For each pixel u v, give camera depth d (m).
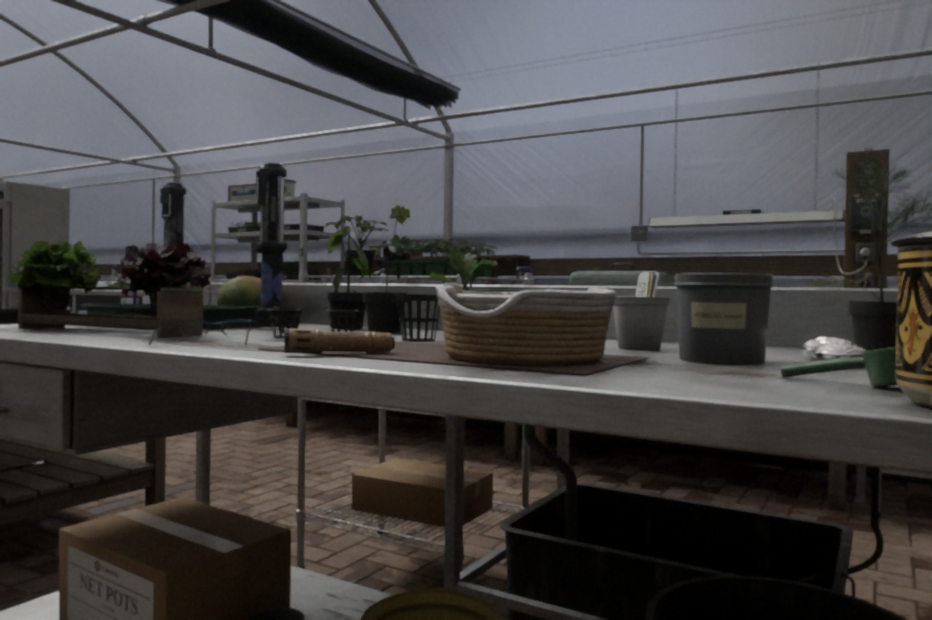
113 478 2.577
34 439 1.155
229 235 5.420
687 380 0.710
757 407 0.563
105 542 1.363
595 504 2.164
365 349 0.922
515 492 3.288
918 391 0.547
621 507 2.122
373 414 5.289
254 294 1.686
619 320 1.094
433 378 0.722
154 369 0.955
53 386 1.126
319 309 1.734
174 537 1.396
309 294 1.751
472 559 2.464
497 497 3.208
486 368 0.794
